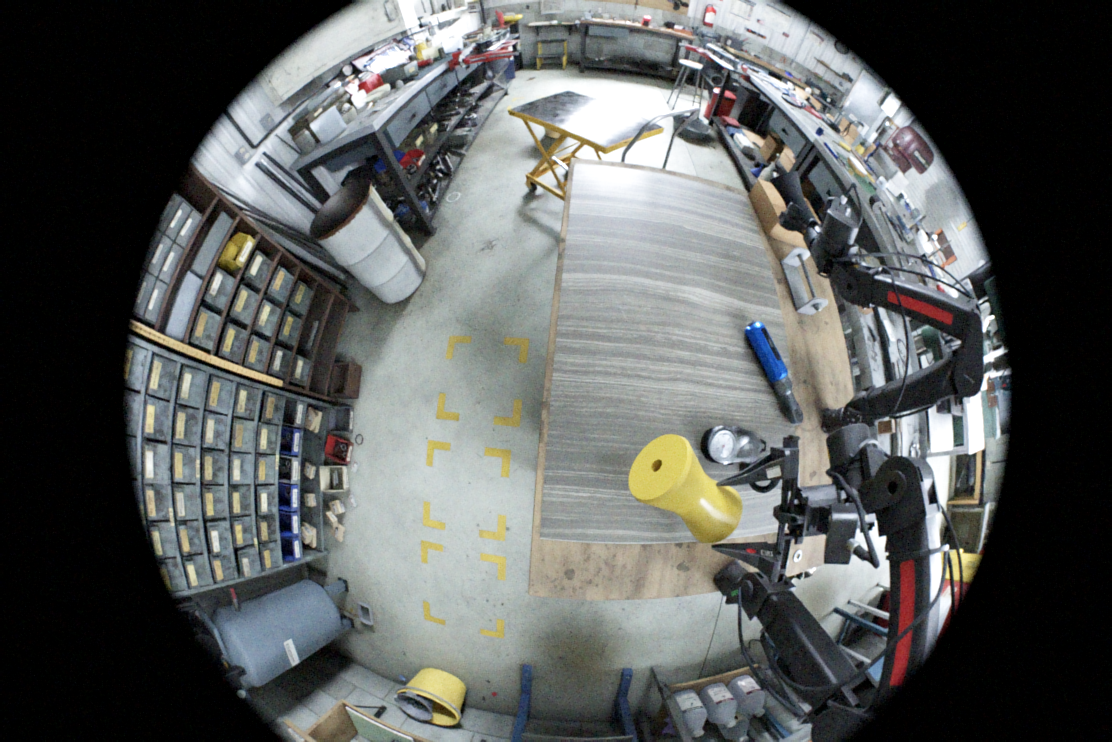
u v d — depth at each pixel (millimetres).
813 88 1321
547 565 411
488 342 1388
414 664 1022
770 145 1453
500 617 1117
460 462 1273
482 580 1159
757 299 502
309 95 475
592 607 1130
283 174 680
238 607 383
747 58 1340
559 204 1575
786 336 487
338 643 1006
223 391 554
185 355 367
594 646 1079
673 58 1989
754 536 412
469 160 1717
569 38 1881
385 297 1369
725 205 559
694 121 1793
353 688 745
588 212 543
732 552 243
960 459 1025
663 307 495
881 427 414
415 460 1274
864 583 1024
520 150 1726
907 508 105
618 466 442
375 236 982
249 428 697
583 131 917
